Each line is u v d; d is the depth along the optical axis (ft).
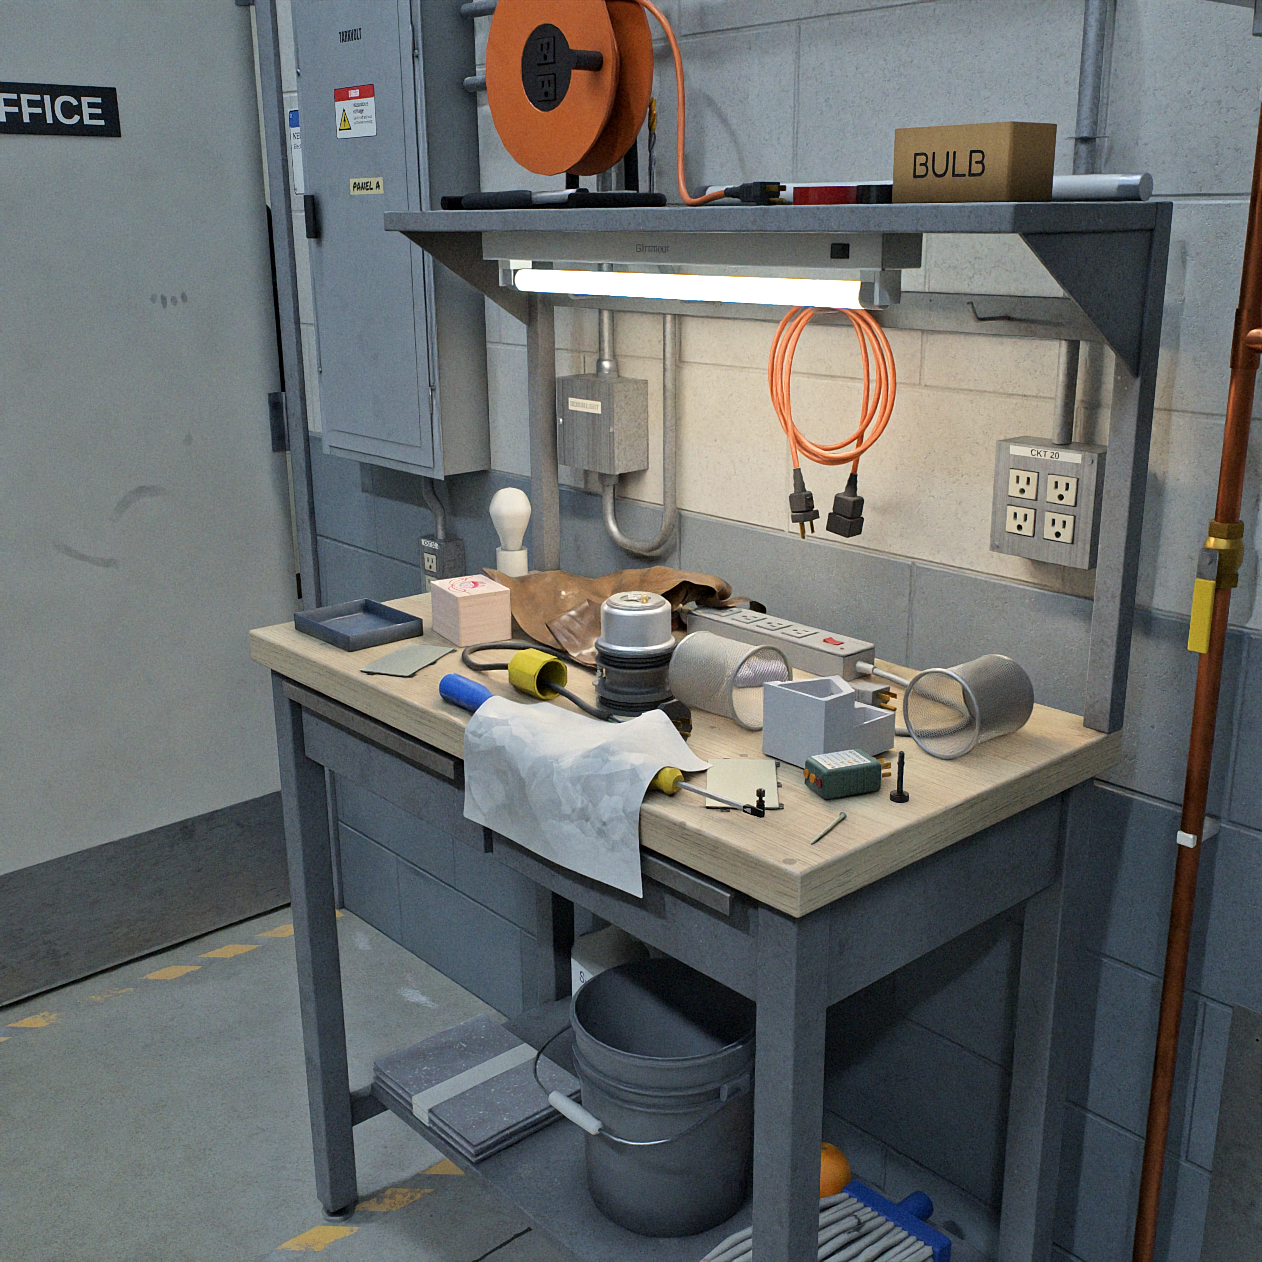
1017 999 5.522
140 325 8.299
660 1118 5.501
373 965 9.093
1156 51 4.370
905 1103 6.098
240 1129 7.471
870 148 5.247
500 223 5.417
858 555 5.684
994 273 4.956
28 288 7.831
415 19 6.665
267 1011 8.578
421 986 8.839
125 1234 6.707
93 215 7.987
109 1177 7.107
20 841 8.453
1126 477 4.474
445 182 6.929
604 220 4.970
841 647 5.298
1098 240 4.074
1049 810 4.737
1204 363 4.452
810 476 5.793
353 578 8.832
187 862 9.241
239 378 8.790
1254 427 4.373
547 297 6.523
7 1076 7.953
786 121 5.520
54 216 7.846
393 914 9.323
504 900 8.242
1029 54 4.692
